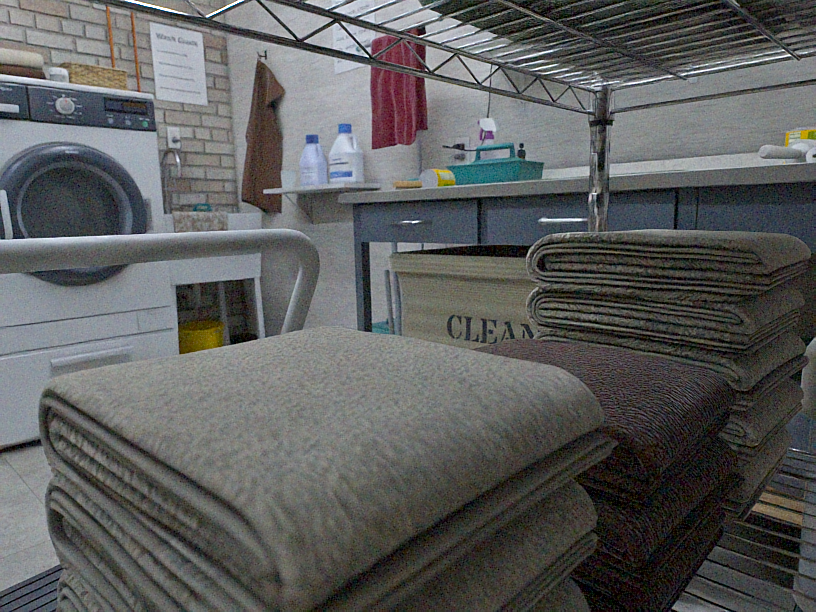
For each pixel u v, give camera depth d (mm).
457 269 1536
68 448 248
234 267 2983
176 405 214
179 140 3230
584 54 563
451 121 2361
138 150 2346
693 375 406
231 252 504
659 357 494
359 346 307
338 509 153
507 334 1487
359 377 250
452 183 1897
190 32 3292
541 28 480
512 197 1382
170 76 3236
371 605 150
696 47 548
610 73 632
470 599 194
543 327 576
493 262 1454
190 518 173
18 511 1682
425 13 2380
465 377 248
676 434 329
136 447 198
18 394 2114
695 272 465
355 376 252
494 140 2228
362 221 1765
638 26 499
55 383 251
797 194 987
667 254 476
